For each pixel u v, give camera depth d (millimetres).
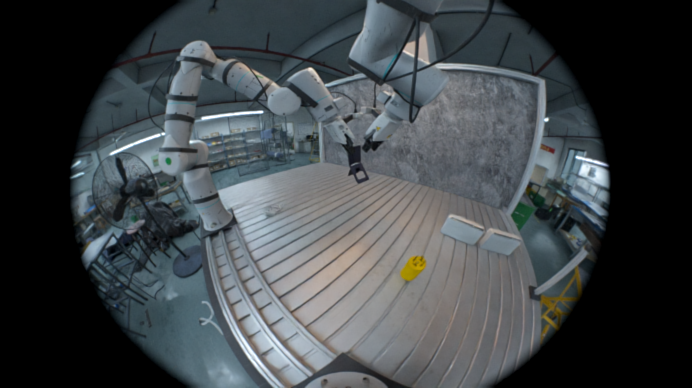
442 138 732
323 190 878
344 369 87
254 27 717
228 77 250
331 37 1129
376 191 861
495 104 386
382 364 98
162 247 776
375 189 890
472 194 707
